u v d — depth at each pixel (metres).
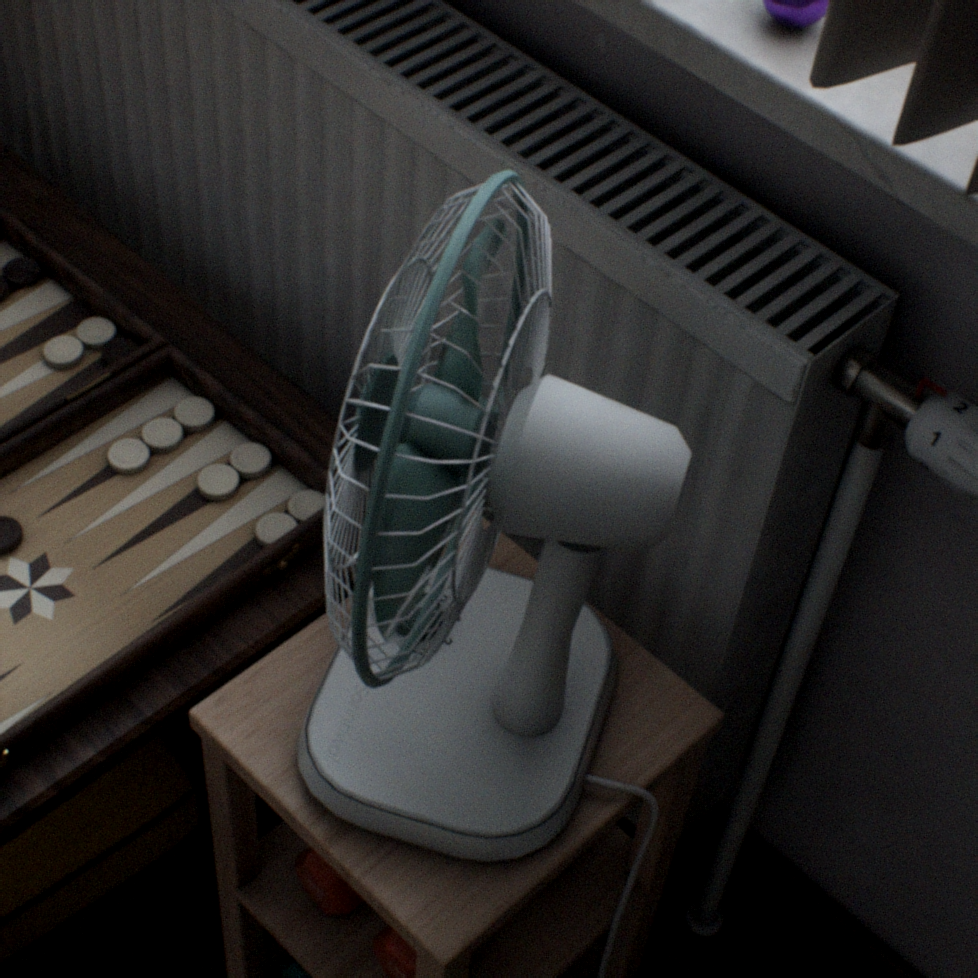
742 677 1.323
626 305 1.121
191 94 1.390
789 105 0.940
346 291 1.383
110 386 1.308
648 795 1.117
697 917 1.574
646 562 1.267
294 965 1.381
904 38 0.850
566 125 1.160
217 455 1.301
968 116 0.833
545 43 1.235
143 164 1.522
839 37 0.825
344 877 1.076
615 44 1.183
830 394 1.084
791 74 0.942
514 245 1.176
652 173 1.160
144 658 1.160
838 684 1.378
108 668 1.137
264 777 1.102
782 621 1.314
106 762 1.134
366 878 1.060
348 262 1.358
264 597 1.223
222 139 1.391
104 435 1.305
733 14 0.976
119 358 1.351
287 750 1.117
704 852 1.635
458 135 1.156
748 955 1.568
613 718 1.154
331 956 1.258
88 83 1.512
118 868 1.443
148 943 1.530
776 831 1.562
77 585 1.209
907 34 0.849
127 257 1.449
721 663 1.260
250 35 1.284
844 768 1.433
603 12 1.008
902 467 1.193
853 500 1.118
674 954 1.563
